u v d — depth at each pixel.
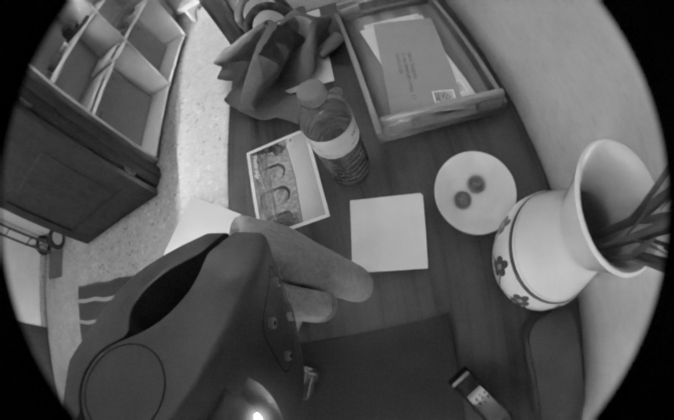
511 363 0.293
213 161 1.554
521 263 0.209
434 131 0.415
